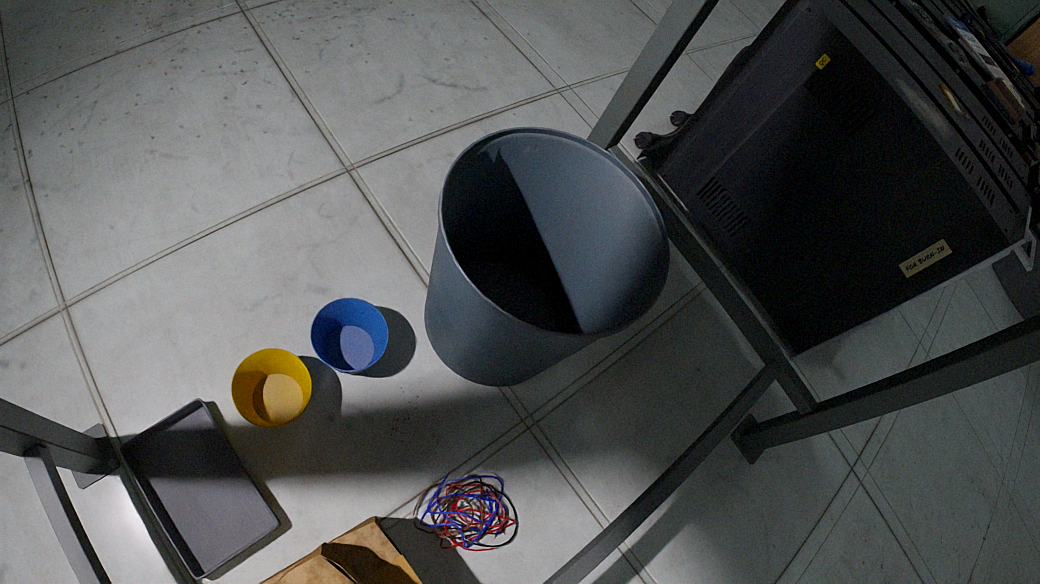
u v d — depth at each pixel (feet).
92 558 1.294
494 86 3.384
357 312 2.352
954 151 1.953
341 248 2.589
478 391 2.490
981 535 3.090
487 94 3.332
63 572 1.595
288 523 1.997
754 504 2.650
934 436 3.328
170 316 2.189
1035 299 4.432
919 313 3.864
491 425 2.438
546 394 2.583
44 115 2.356
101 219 2.251
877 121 2.081
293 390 2.228
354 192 2.744
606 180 2.116
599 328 2.149
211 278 2.323
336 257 2.561
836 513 2.779
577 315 2.524
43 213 2.155
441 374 2.473
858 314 2.617
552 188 2.276
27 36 2.516
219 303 2.288
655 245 1.976
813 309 2.859
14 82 2.368
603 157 2.063
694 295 3.125
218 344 2.212
